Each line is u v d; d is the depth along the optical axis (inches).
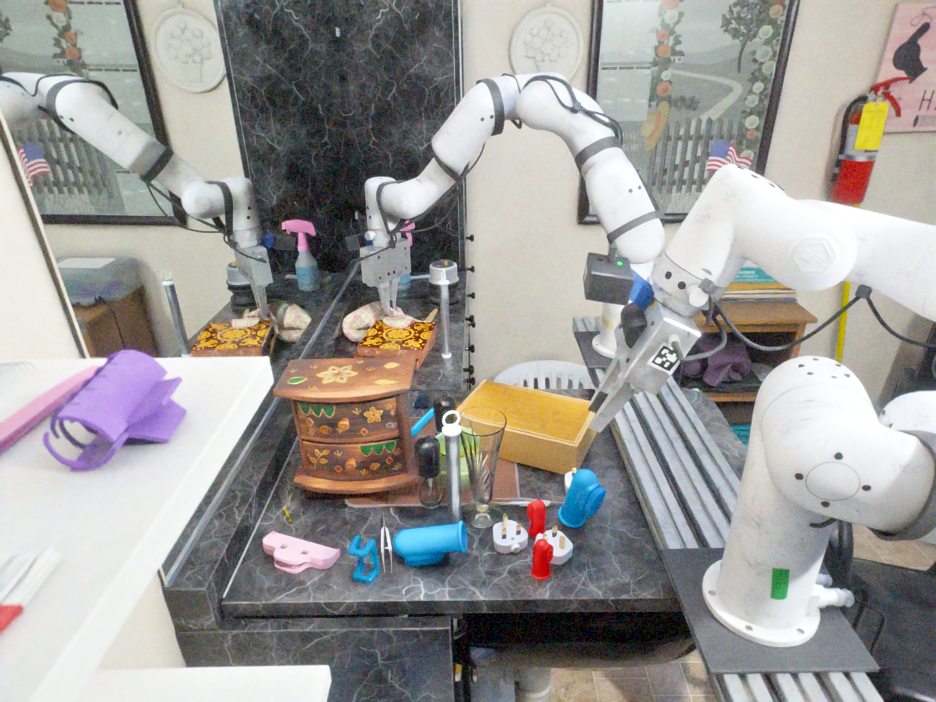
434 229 75.09
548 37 80.19
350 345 58.52
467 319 71.00
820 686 26.28
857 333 100.78
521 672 49.39
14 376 13.57
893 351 102.35
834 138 86.57
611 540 34.89
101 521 9.33
